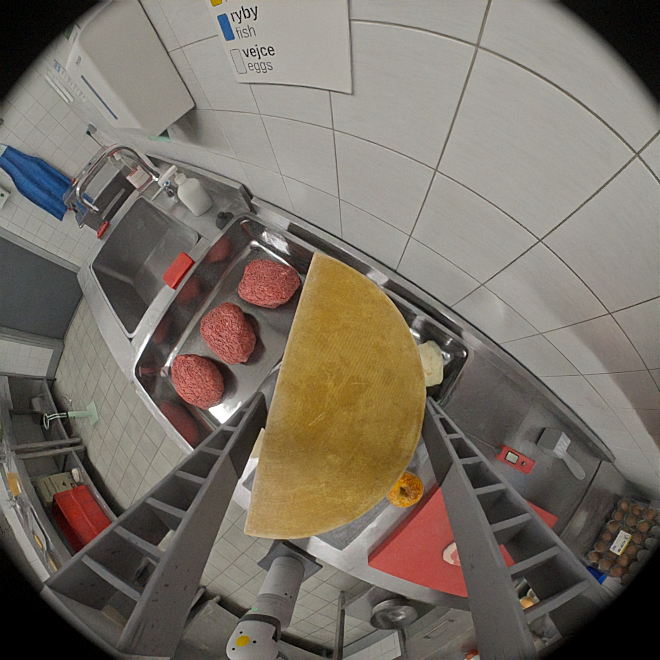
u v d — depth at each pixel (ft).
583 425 1.168
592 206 0.362
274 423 0.276
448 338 1.494
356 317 0.315
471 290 1.229
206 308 1.876
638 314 0.399
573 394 1.129
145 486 4.186
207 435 1.549
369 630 2.777
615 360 0.624
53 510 2.294
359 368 0.303
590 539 0.894
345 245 1.679
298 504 0.262
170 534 3.836
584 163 0.294
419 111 0.533
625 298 0.429
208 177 1.866
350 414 0.291
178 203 2.248
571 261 0.568
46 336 4.686
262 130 1.035
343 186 1.167
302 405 0.285
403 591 1.177
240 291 1.643
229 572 3.536
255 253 1.944
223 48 0.518
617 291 0.450
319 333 0.304
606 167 0.244
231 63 0.593
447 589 1.056
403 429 0.299
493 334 1.433
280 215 1.795
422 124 0.574
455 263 1.136
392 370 0.310
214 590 3.352
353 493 0.276
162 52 0.523
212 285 1.855
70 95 1.249
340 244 1.684
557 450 1.139
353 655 2.147
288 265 1.763
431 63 0.353
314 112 0.763
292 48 0.462
